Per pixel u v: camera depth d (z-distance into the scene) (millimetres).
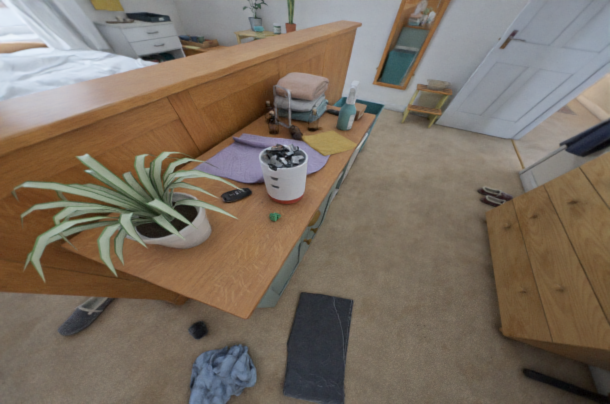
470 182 1847
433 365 923
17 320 917
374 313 1050
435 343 981
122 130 446
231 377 784
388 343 967
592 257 789
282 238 471
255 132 771
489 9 1766
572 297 788
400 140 2258
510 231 1210
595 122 3064
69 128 352
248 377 790
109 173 301
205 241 451
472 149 2246
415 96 2361
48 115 343
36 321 920
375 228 1417
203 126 638
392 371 897
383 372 893
